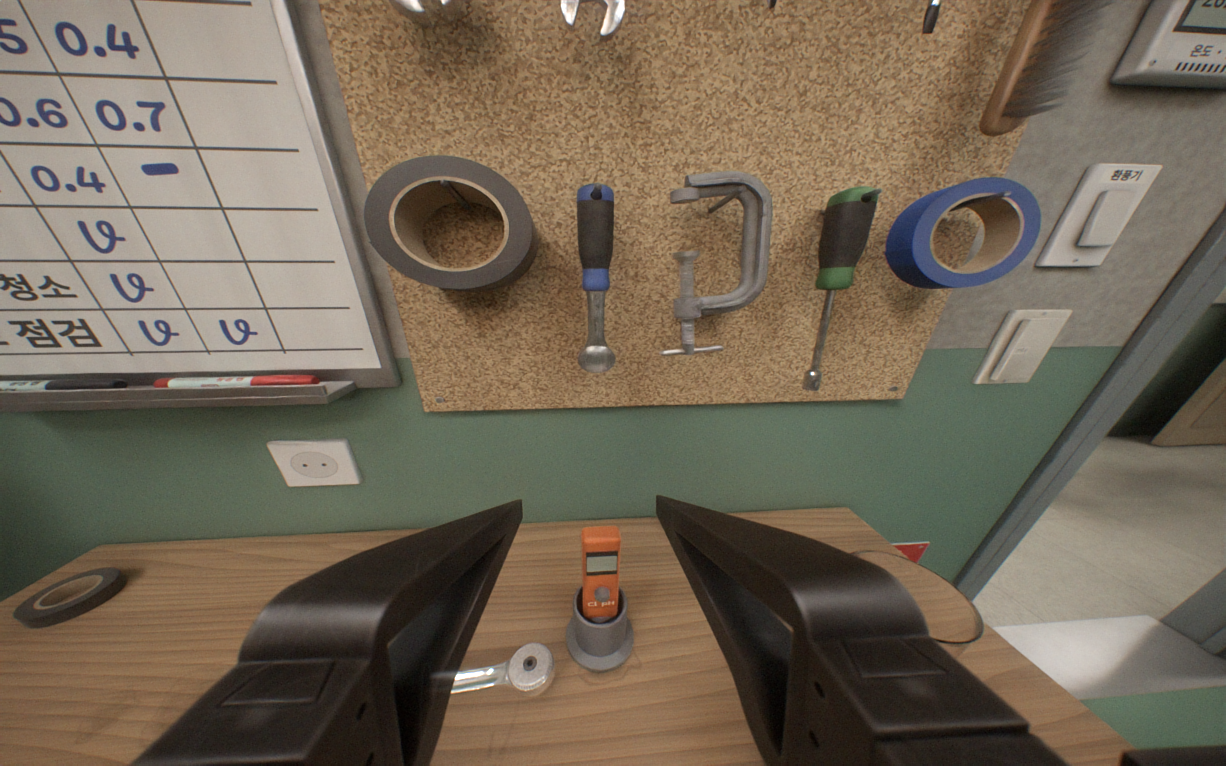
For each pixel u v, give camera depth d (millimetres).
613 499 470
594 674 293
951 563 596
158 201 273
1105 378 435
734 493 482
